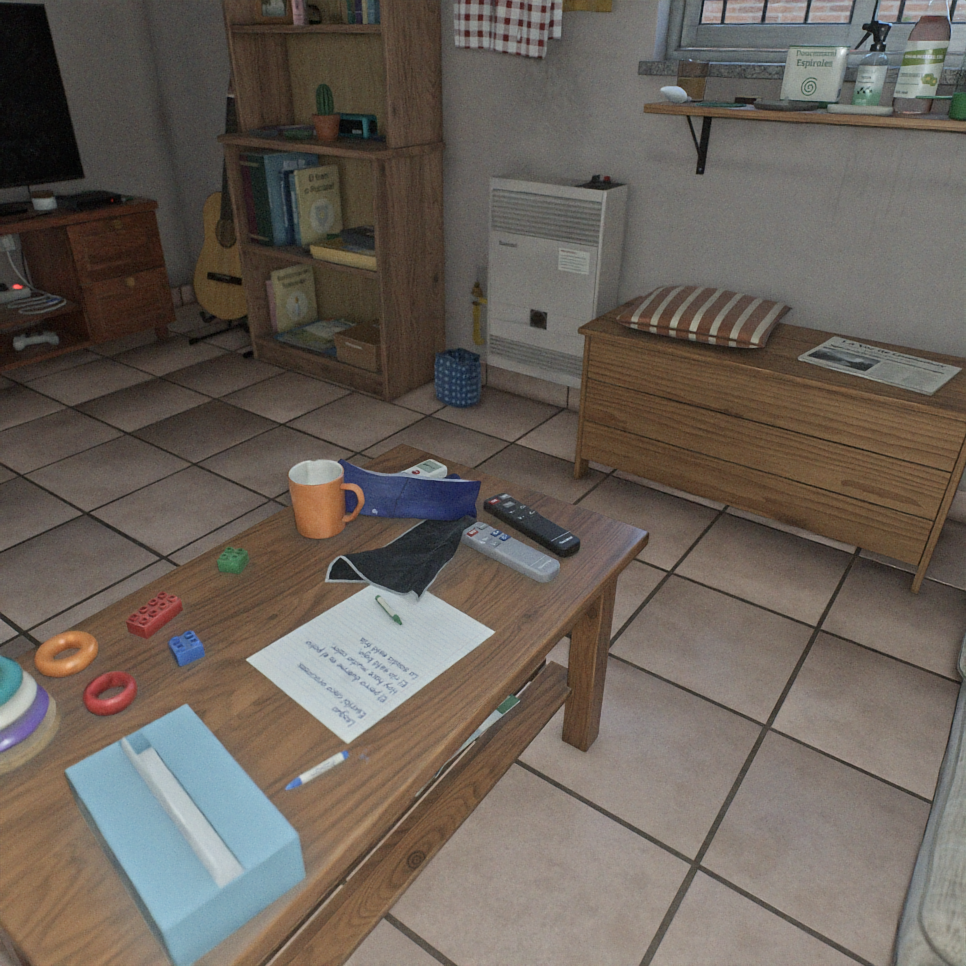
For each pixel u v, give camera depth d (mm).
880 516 1724
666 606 1704
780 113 1685
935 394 1607
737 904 1117
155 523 1979
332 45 2564
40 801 749
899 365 1731
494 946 1063
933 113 1654
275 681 890
